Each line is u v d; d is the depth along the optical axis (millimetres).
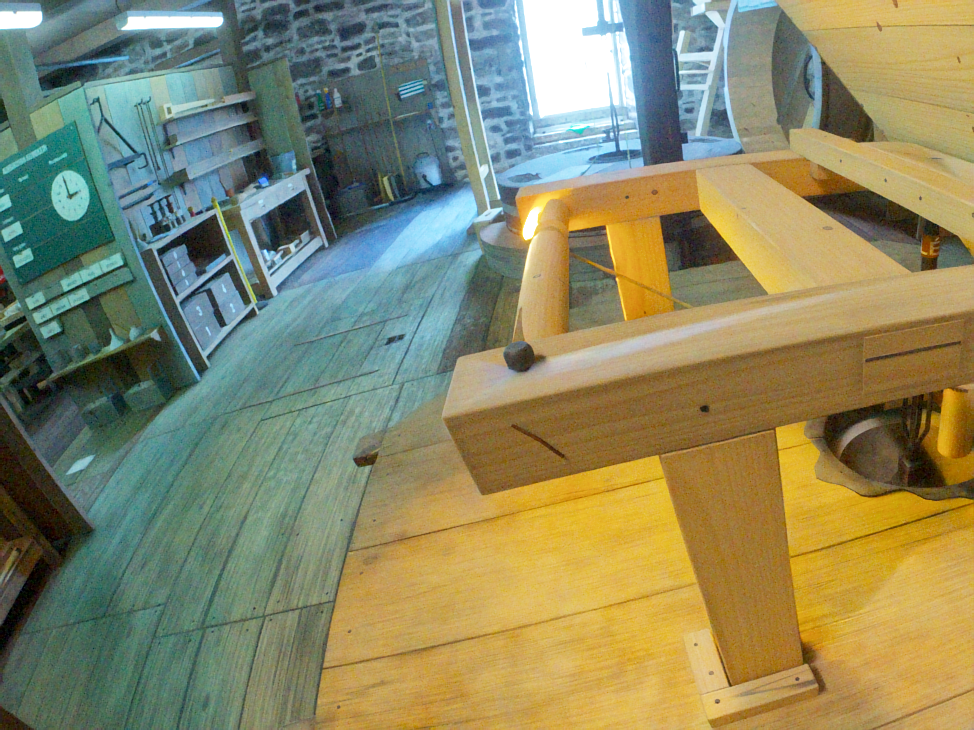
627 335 382
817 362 390
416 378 2285
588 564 754
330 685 554
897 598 722
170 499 1559
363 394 2178
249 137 3387
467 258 3571
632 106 6457
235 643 1131
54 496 1181
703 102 5468
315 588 1335
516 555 760
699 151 3550
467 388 330
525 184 3037
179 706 925
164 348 2111
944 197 565
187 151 2547
